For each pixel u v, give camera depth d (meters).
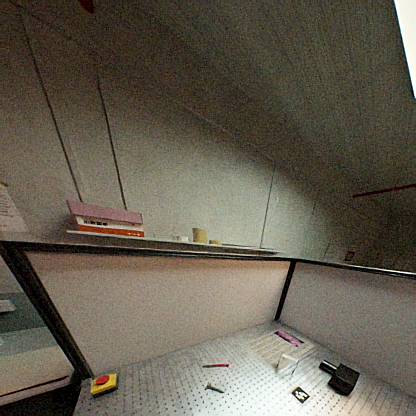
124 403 0.565
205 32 0.759
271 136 1.264
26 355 0.772
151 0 0.674
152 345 0.762
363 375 0.815
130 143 0.861
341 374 0.719
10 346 0.825
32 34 0.590
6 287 0.852
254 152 1.248
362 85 0.923
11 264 0.385
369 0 0.618
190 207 1.174
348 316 0.879
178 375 0.705
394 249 3.524
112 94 0.756
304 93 1.002
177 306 0.741
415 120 1.114
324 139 1.383
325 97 1.014
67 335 0.520
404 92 0.939
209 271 0.753
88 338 0.585
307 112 1.135
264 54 0.822
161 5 0.685
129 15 0.687
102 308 0.565
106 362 0.668
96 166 0.832
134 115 0.824
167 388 0.638
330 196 2.028
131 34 0.711
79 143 0.769
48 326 0.480
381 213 3.176
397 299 0.696
